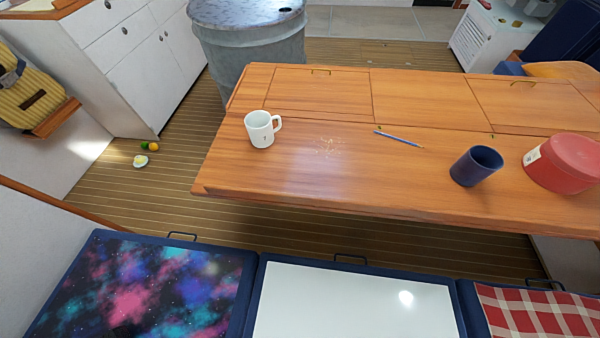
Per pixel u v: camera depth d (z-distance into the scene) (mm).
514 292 657
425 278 688
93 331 625
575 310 626
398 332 609
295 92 824
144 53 1453
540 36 1563
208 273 710
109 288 690
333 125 716
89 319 642
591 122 697
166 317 642
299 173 610
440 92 804
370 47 2465
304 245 1204
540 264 1113
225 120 743
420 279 687
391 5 3132
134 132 1643
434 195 560
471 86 821
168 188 1440
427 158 629
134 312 651
